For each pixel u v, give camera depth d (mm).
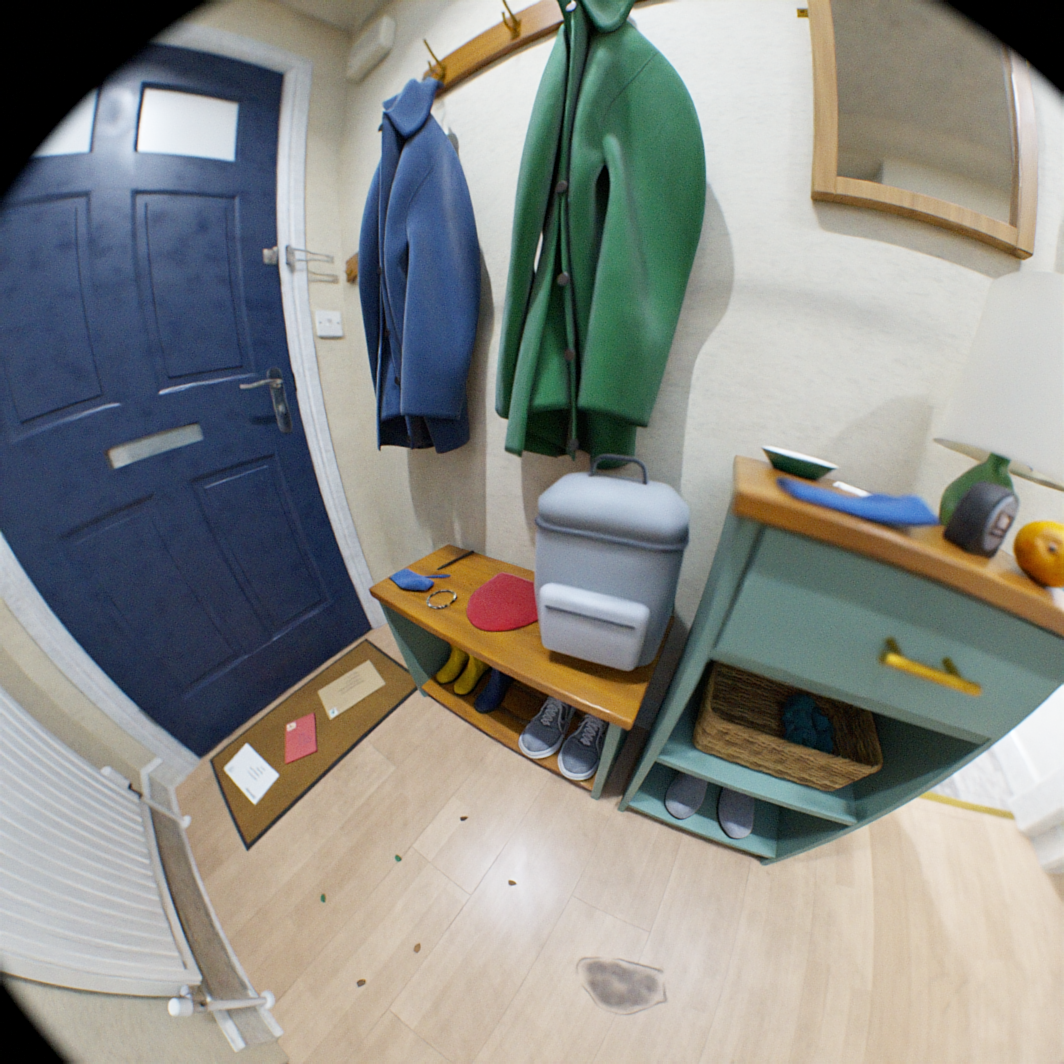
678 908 459
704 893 480
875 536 163
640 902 476
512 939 406
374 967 308
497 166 291
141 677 392
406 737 788
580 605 409
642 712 854
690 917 440
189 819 398
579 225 236
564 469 601
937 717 189
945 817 472
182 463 417
